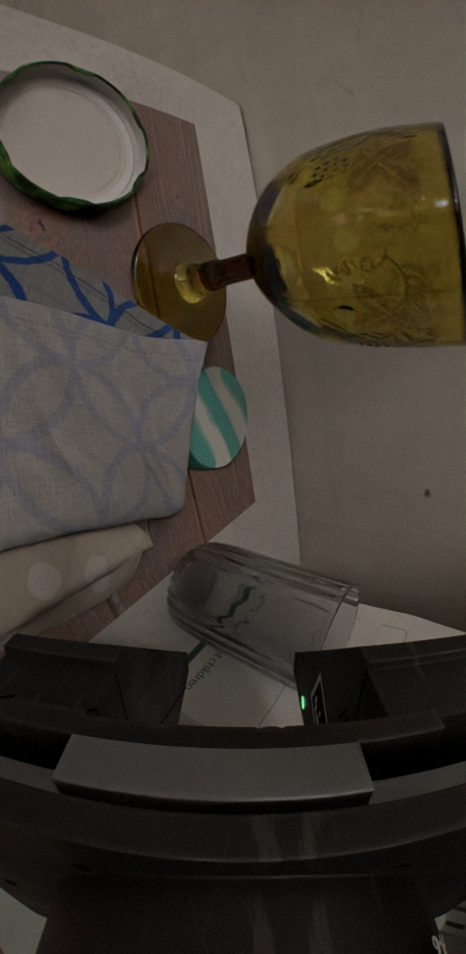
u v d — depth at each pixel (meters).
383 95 0.134
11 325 0.098
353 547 0.328
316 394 0.280
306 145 0.182
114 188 0.128
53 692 0.051
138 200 0.142
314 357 0.266
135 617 0.191
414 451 0.254
